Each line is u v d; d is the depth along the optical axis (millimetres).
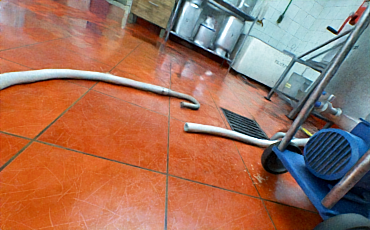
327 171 504
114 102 696
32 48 774
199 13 2773
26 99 511
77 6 2036
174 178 502
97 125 547
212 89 1519
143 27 3010
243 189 591
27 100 509
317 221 618
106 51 1161
